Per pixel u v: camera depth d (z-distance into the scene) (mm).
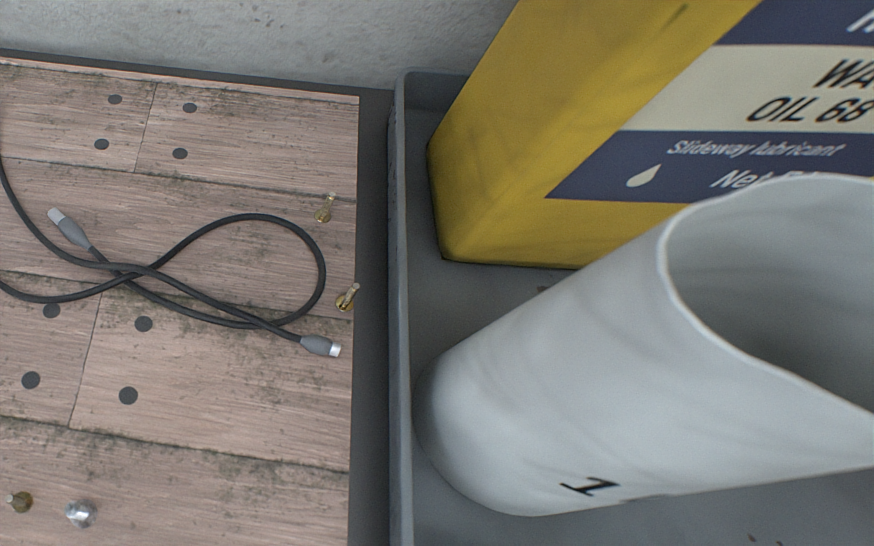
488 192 297
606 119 234
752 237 198
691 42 202
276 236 372
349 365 330
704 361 152
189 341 338
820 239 188
